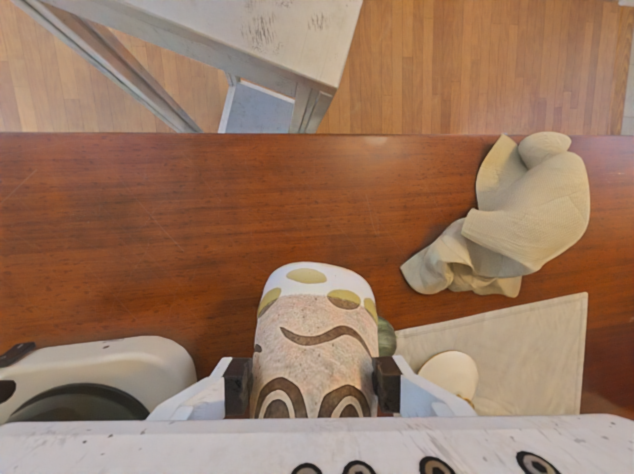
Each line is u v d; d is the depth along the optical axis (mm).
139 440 61
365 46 1133
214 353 273
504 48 1253
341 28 219
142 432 63
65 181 228
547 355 357
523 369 353
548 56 1302
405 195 288
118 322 251
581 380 376
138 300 252
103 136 229
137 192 239
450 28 1191
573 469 53
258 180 258
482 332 332
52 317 240
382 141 275
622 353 385
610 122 1420
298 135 259
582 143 322
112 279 245
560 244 224
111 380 215
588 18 1315
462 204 303
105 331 250
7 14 899
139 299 252
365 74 1149
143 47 985
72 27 258
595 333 370
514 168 300
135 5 191
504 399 354
